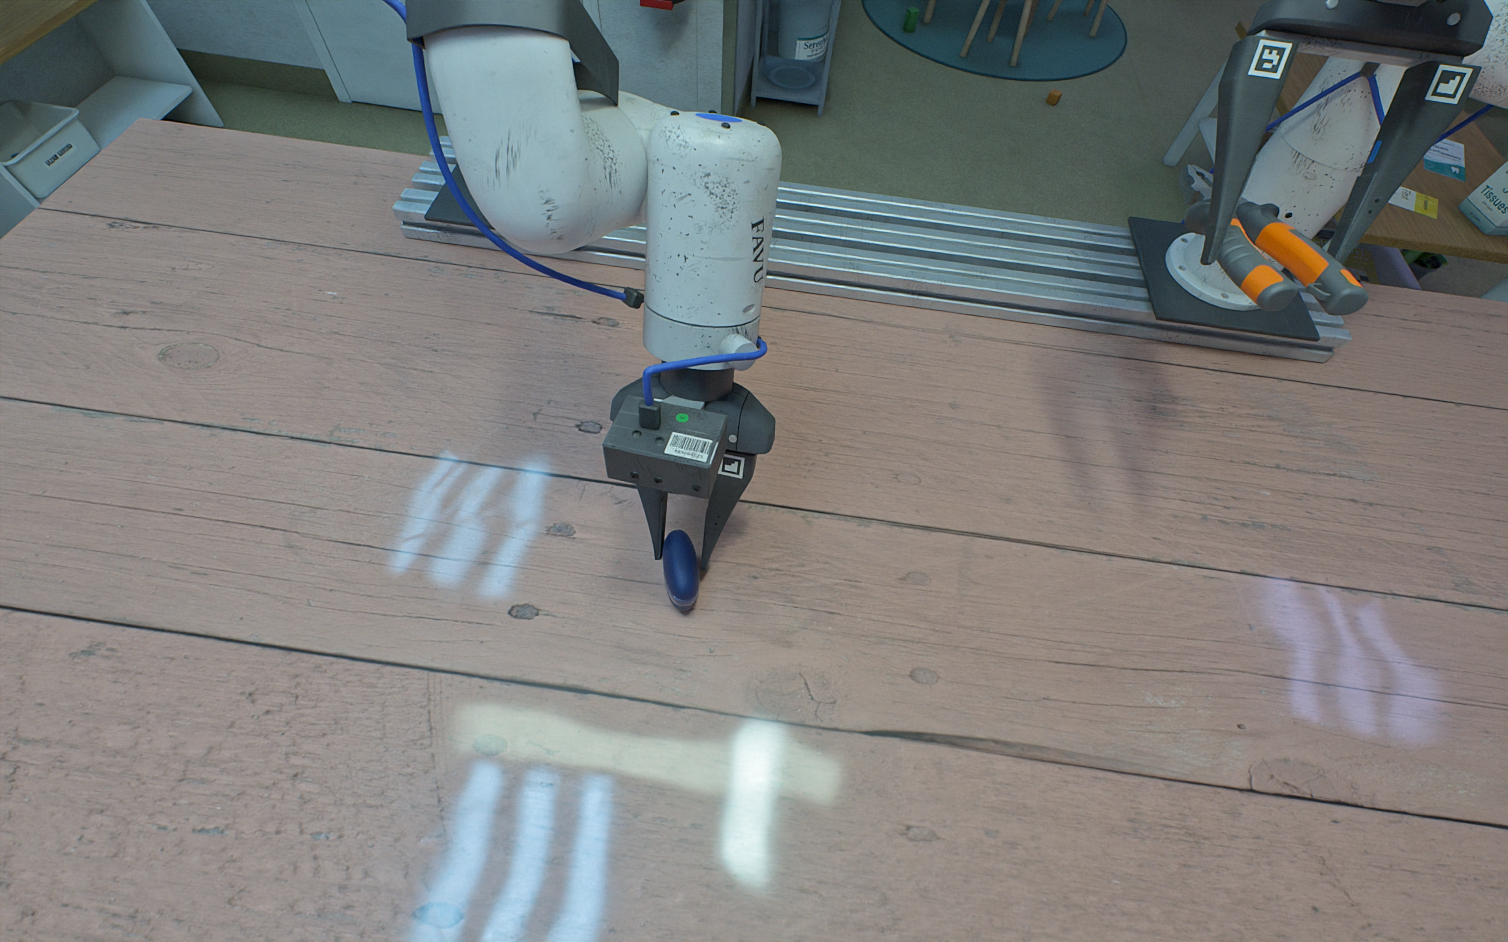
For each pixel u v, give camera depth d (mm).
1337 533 626
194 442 601
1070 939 440
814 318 735
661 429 385
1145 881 461
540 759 478
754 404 449
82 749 463
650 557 569
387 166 831
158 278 705
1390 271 1893
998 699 522
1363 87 546
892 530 598
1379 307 807
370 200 794
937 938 436
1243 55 388
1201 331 739
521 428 632
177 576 534
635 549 572
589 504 592
